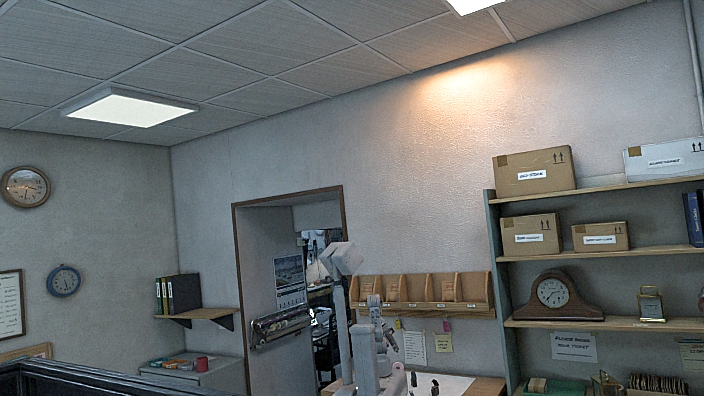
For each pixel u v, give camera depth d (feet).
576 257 6.681
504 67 8.028
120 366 11.380
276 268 12.944
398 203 9.214
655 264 6.774
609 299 7.109
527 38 7.809
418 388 7.963
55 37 6.018
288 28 6.474
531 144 7.787
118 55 6.776
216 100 9.453
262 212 12.745
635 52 6.941
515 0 6.336
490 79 8.166
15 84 7.468
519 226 7.189
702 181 6.459
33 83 7.506
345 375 7.128
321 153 10.292
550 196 6.872
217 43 6.718
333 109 10.093
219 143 12.185
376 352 7.306
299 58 7.634
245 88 8.890
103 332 11.124
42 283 10.117
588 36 7.293
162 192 13.012
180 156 13.115
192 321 12.875
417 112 8.965
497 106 8.101
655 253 6.146
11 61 6.580
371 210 9.569
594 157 7.260
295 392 13.014
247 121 11.432
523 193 7.132
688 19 6.516
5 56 6.416
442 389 7.801
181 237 13.120
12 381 2.243
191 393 1.517
